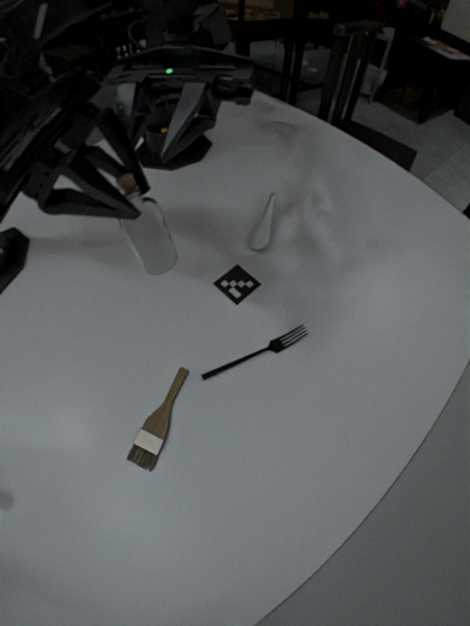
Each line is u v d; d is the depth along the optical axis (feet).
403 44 5.901
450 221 2.091
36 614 0.849
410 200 2.147
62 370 1.432
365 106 7.544
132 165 0.668
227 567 1.090
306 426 1.388
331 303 1.679
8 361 1.425
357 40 2.287
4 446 1.225
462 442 1.033
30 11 0.207
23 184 0.476
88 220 1.882
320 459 1.322
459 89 7.985
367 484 1.272
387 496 1.216
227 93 0.734
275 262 1.778
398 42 5.944
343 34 1.889
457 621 0.377
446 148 6.941
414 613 0.503
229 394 1.439
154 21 1.220
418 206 2.124
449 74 7.942
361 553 0.973
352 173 2.228
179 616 0.962
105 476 1.230
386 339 1.601
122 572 1.037
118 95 0.647
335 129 2.553
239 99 0.739
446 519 0.750
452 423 1.231
